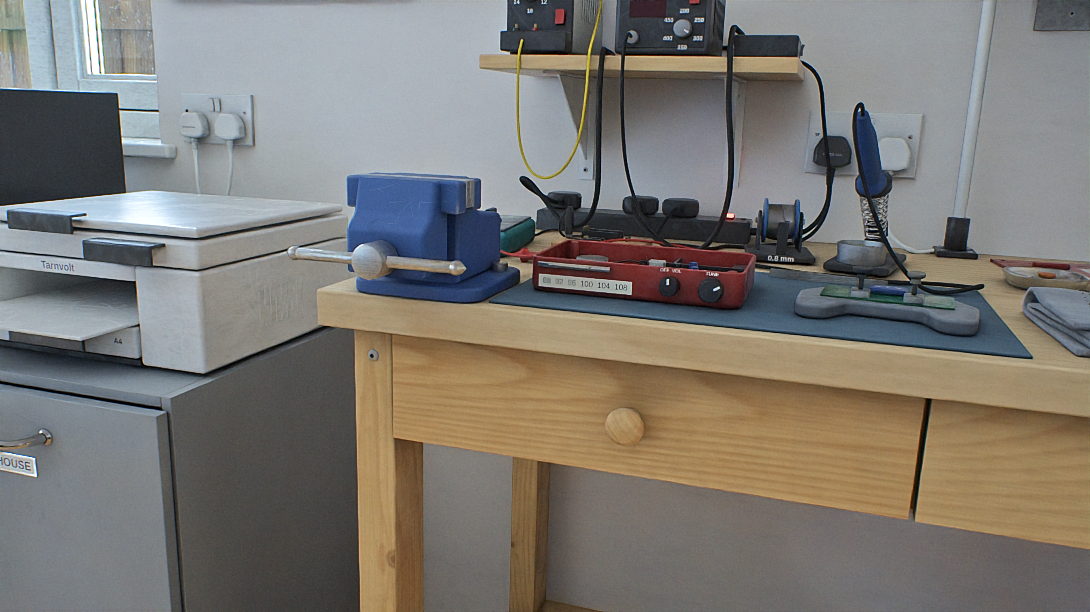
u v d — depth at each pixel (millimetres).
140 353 1069
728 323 712
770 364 689
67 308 1107
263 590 1184
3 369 1055
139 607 1031
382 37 1378
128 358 1075
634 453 775
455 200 726
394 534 886
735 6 1201
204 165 1537
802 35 1182
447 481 1514
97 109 1434
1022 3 1092
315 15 1407
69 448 1012
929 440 691
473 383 812
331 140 1446
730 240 1181
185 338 1037
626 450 777
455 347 810
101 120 1444
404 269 722
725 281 754
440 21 1342
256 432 1132
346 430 1355
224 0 1455
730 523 1364
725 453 748
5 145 1281
